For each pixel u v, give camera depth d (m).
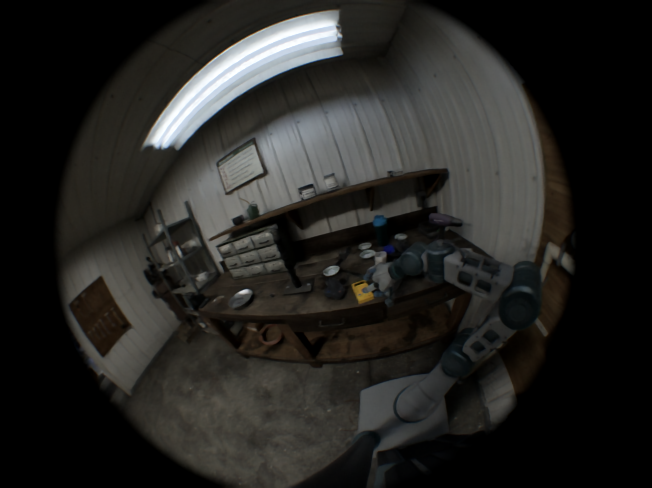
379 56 0.504
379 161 0.928
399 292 0.561
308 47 0.297
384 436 0.134
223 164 1.063
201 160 1.087
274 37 0.195
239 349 1.171
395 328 0.964
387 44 0.336
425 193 0.894
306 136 0.934
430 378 0.225
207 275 1.475
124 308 0.862
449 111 0.394
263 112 0.879
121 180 0.551
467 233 0.641
